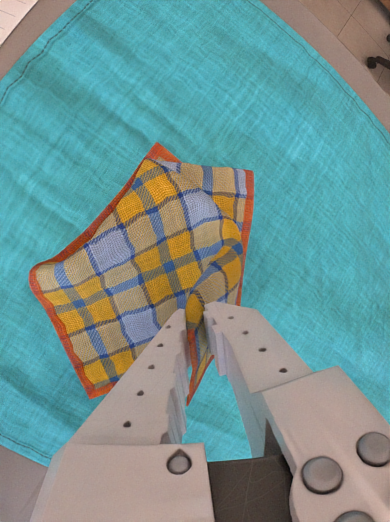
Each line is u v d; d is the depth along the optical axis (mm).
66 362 142
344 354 187
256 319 94
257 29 145
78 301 135
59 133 128
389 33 1297
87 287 130
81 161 133
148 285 143
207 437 167
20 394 137
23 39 117
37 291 124
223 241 137
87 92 129
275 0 147
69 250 135
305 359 178
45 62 122
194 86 141
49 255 134
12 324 133
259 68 149
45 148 128
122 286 139
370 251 182
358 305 185
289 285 168
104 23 125
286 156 158
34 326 136
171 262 144
